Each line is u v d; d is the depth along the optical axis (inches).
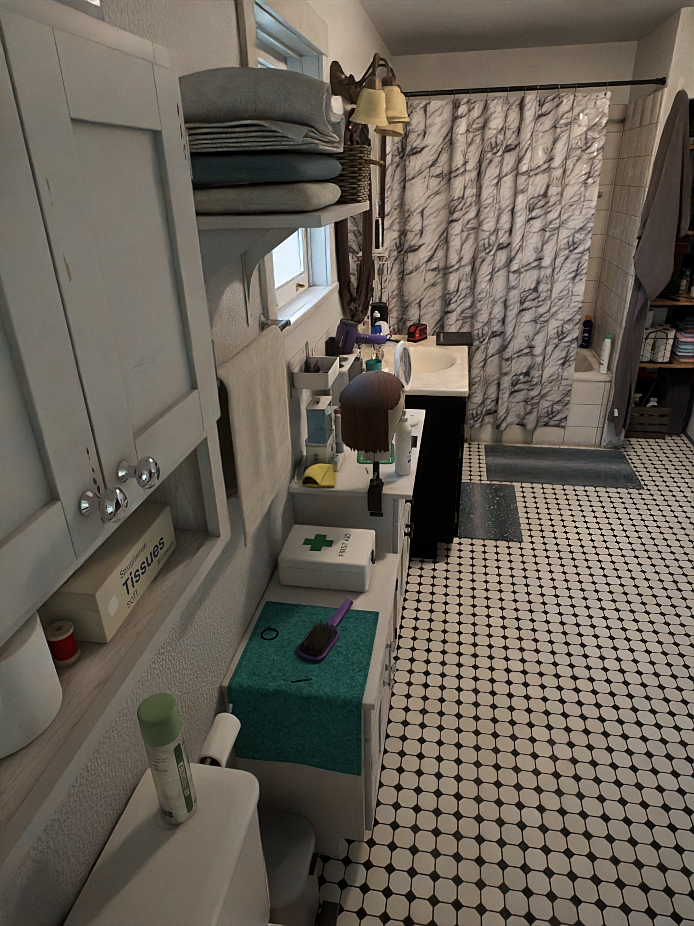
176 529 35.20
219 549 33.96
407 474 76.78
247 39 51.53
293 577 67.37
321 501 76.98
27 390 16.98
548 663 88.92
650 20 124.63
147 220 23.35
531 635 94.38
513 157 134.39
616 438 154.73
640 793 70.05
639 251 129.77
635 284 135.15
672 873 62.02
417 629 96.31
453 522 109.39
